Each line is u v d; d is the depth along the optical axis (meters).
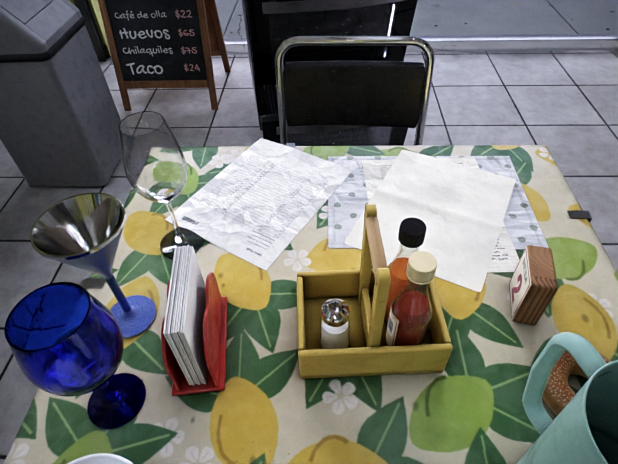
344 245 0.712
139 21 2.207
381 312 0.471
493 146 0.883
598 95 2.412
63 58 1.661
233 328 0.614
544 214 0.747
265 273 0.680
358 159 0.867
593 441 0.306
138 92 2.601
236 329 0.613
